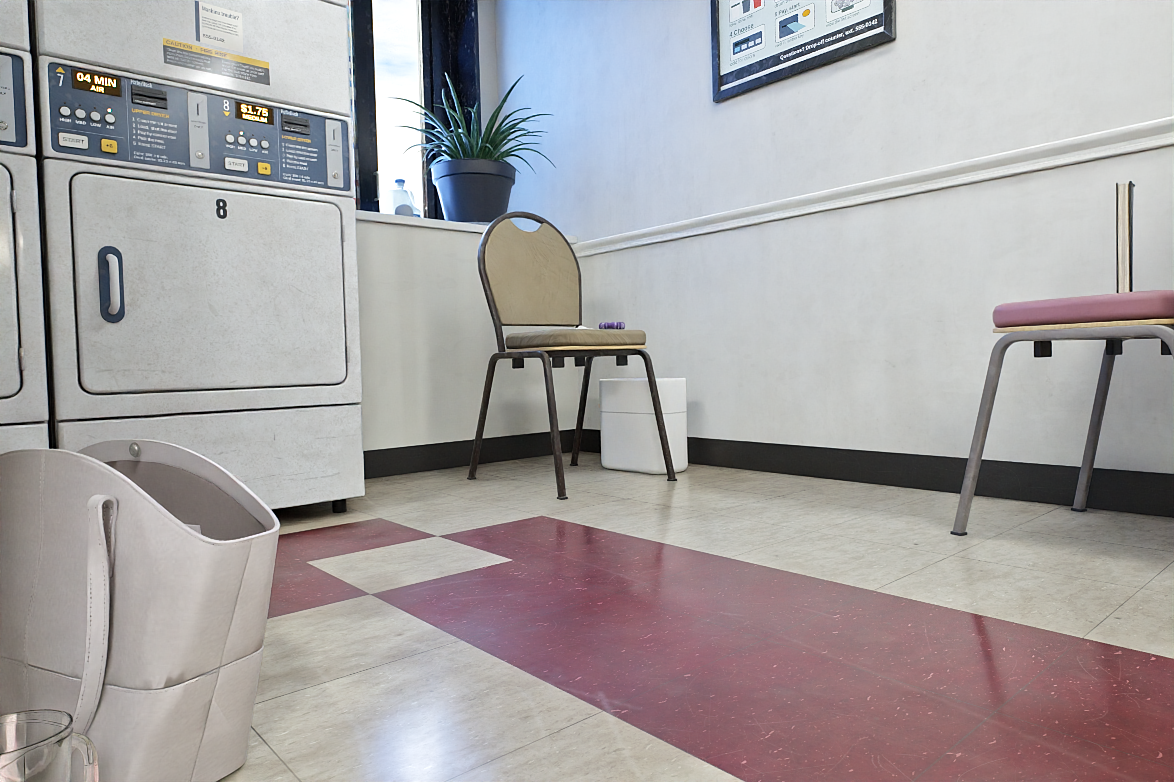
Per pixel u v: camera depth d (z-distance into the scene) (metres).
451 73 3.698
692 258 2.777
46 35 1.563
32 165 1.550
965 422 2.060
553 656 1.003
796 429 2.469
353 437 2.011
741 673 0.933
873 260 2.243
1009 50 1.939
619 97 3.035
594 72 3.142
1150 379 1.742
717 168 2.672
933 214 2.103
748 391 2.609
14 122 1.532
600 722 0.816
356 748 0.775
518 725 0.815
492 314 2.493
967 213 2.034
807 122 2.392
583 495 2.207
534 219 2.680
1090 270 1.823
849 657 0.974
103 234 1.628
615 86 3.050
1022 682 0.887
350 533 1.783
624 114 3.017
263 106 1.858
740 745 0.760
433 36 3.631
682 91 2.781
